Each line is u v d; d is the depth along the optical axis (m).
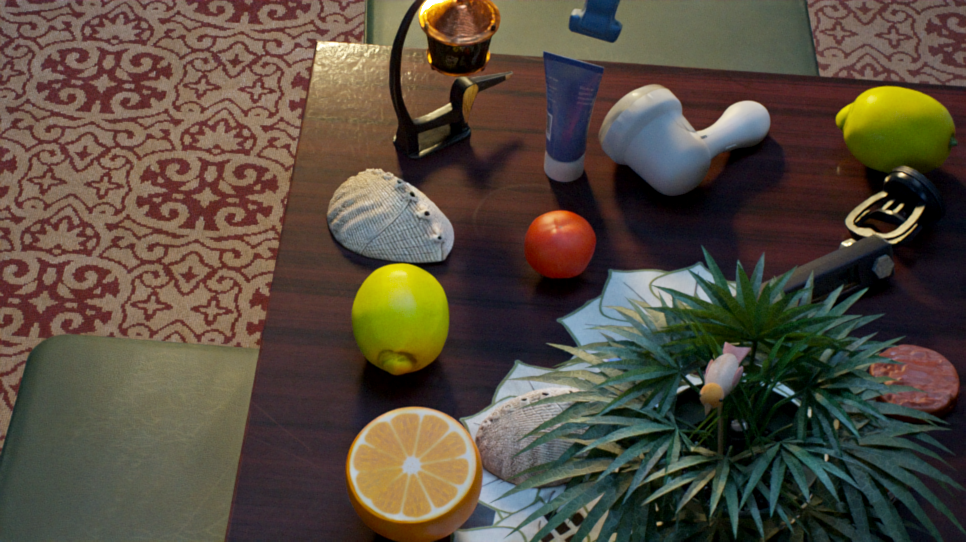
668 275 1.905
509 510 1.737
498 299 1.888
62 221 2.782
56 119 2.907
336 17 3.044
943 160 1.954
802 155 2.006
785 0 2.428
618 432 1.601
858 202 1.966
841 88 2.066
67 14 3.048
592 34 1.795
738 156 2.005
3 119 2.907
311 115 2.040
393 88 1.945
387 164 1.997
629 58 2.356
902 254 1.924
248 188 2.822
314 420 1.798
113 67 2.975
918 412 1.674
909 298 1.889
